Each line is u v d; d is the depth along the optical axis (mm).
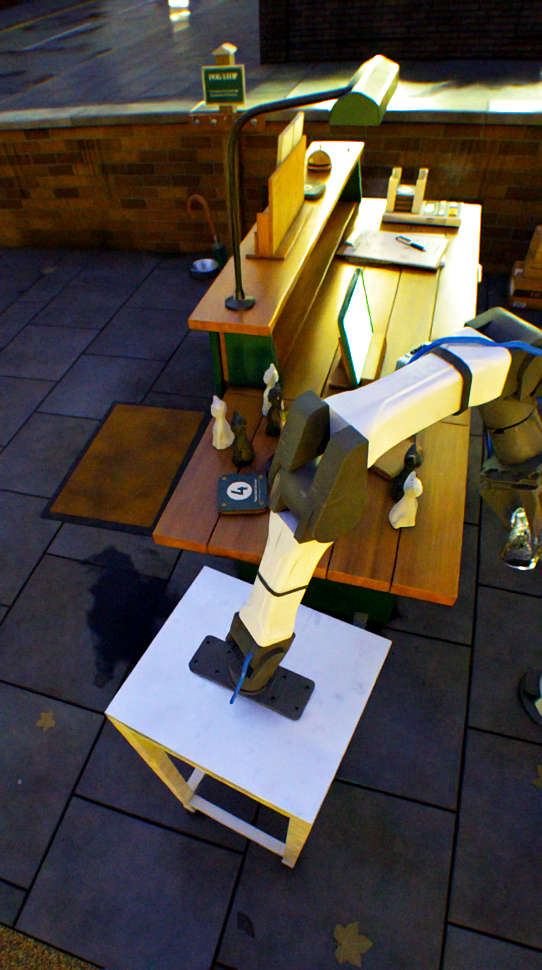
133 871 1481
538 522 619
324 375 1194
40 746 1720
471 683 1721
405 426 473
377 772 1586
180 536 950
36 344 3208
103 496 2347
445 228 1649
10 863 1515
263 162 3148
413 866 1427
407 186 1645
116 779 1639
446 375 457
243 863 1476
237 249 977
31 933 1405
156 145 3238
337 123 746
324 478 460
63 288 3642
